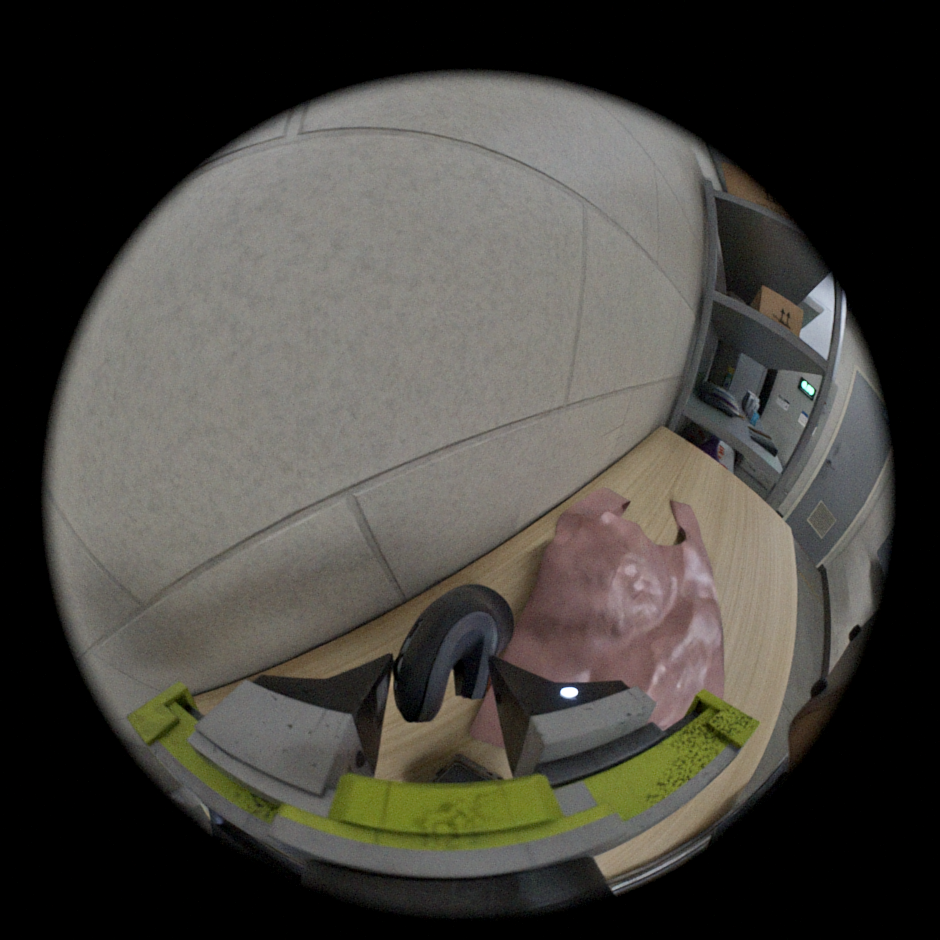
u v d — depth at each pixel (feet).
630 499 1.142
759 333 0.852
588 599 0.698
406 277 0.271
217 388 0.197
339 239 0.176
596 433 0.985
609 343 0.663
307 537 0.436
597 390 0.786
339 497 0.439
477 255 0.295
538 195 0.227
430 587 0.870
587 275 0.433
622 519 0.896
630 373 0.886
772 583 0.607
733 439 1.421
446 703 0.548
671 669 0.478
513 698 0.204
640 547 0.814
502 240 0.290
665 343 0.988
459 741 0.459
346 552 0.527
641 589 0.707
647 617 0.654
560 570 0.776
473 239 0.269
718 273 1.223
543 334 0.492
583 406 0.787
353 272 0.224
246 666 0.483
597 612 0.669
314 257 0.177
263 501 0.336
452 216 0.222
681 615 0.634
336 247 0.183
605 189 0.227
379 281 0.254
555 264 0.374
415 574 0.758
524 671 0.269
